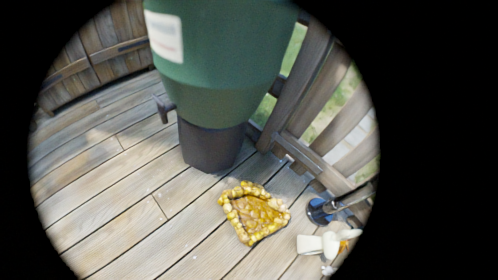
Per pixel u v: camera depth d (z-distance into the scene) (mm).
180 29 252
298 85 469
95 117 941
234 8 208
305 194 686
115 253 543
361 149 418
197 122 465
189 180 719
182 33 256
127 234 585
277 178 731
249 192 647
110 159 783
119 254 543
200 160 674
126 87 1118
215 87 328
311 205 634
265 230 557
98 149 805
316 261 530
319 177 587
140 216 626
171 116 949
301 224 613
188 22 237
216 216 633
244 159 787
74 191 671
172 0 214
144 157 783
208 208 650
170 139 850
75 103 1026
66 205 632
